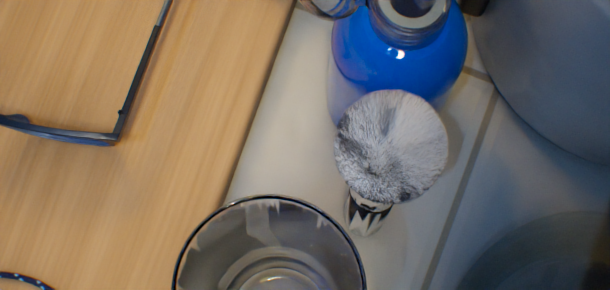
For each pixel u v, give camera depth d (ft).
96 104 1.532
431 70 1.238
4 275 1.459
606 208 1.551
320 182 1.562
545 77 1.399
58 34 1.559
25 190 1.500
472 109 1.590
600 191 1.558
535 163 1.569
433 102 1.315
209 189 1.500
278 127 1.583
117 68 1.545
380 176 1.127
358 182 1.057
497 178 1.563
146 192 1.499
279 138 1.579
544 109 1.468
